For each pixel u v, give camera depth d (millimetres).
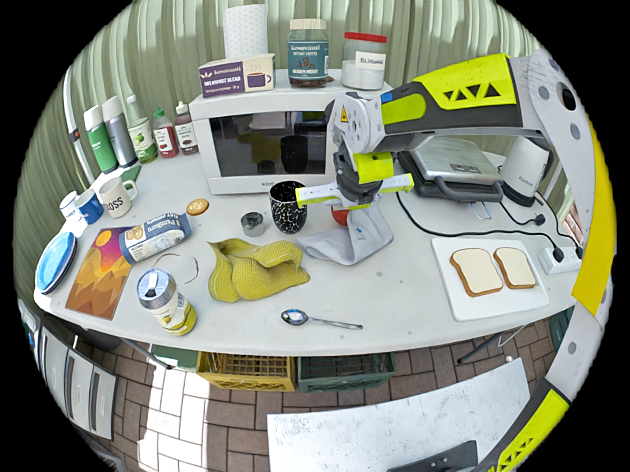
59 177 843
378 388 960
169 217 485
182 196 628
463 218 581
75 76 552
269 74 416
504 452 75
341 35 713
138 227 458
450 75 96
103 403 686
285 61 794
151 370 953
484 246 504
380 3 591
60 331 821
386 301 430
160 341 377
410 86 133
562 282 434
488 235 543
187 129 713
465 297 418
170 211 588
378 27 676
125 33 513
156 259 484
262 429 835
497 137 974
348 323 404
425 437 263
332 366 1019
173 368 981
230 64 389
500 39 575
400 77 803
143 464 591
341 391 957
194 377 963
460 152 625
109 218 577
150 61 696
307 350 379
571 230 1245
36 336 370
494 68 68
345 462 248
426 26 640
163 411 828
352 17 636
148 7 457
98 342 871
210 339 377
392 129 169
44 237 763
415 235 537
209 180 572
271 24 670
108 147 699
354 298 435
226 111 446
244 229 518
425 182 589
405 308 420
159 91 816
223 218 568
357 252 442
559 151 54
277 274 457
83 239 521
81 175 1025
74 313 369
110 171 754
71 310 371
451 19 584
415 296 436
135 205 611
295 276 461
